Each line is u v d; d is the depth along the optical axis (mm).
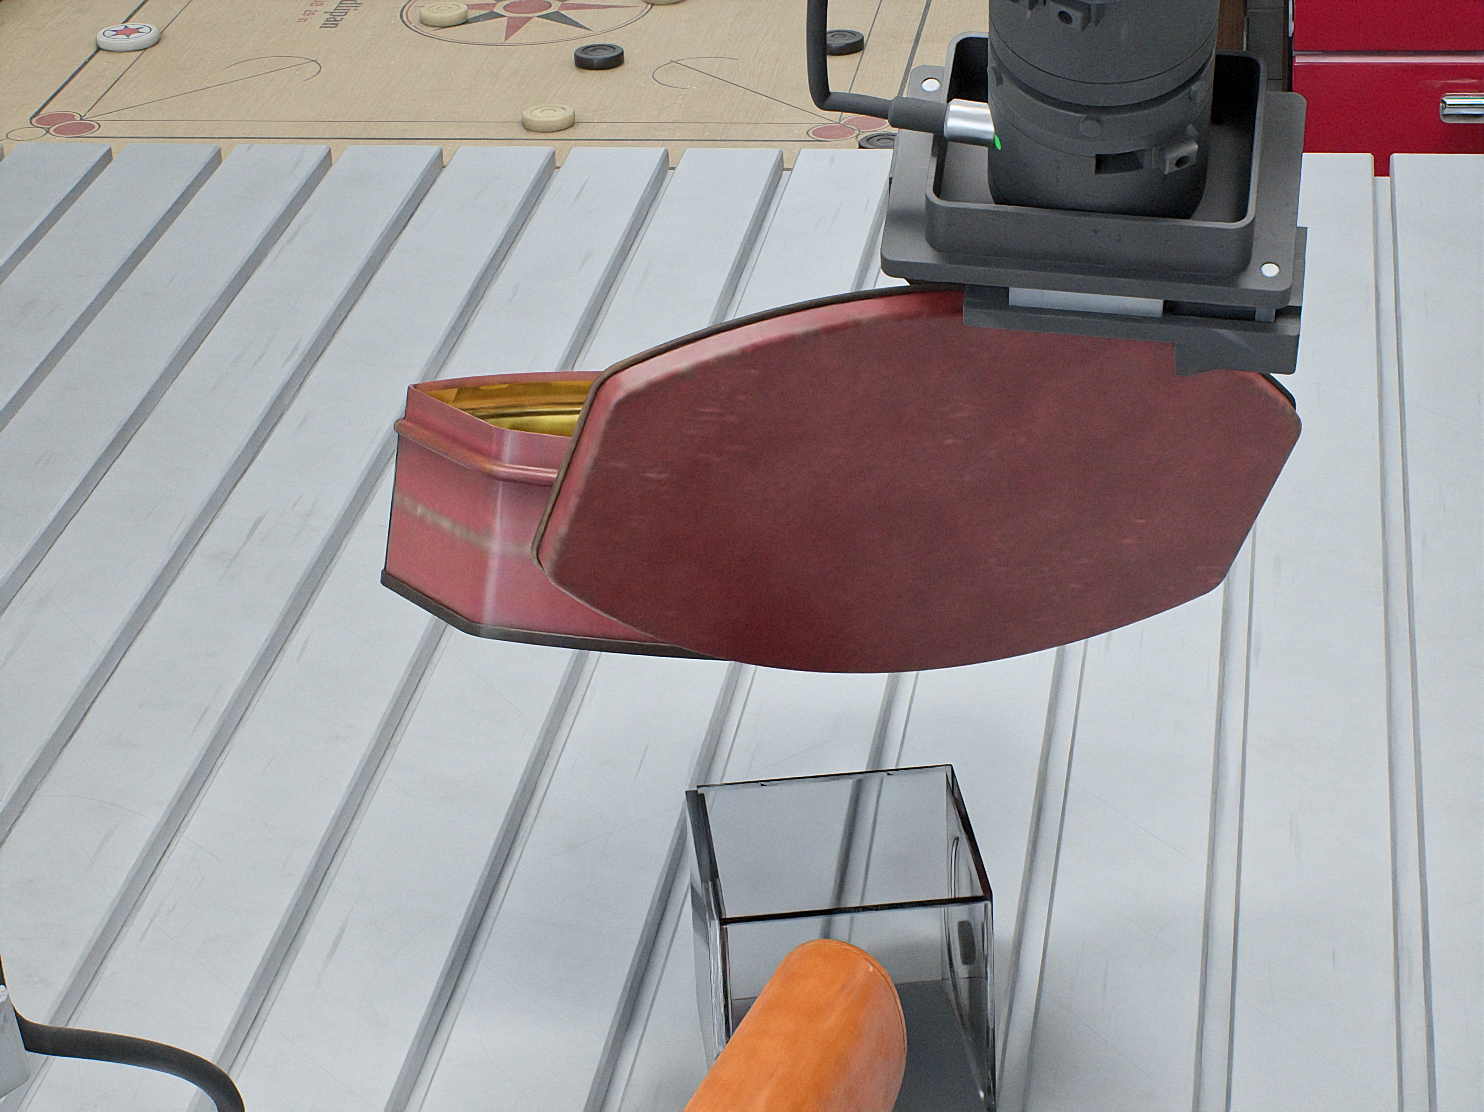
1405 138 2431
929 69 967
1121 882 1144
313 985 1109
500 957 1119
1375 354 1525
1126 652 1287
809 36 906
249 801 1216
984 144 919
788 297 1614
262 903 1155
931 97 960
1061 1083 1044
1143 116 884
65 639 1333
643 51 2297
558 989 1101
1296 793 1191
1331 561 1347
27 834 1202
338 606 1348
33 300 1650
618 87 2232
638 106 2197
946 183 942
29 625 1345
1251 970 1094
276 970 1136
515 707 1269
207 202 1761
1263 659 1278
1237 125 949
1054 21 861
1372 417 1466
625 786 1214
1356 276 1607
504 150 1812
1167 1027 1068
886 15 2344
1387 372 1538
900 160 947
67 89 2276
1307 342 1540
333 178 1785
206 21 2397
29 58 2339
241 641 1325
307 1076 1064
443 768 1231
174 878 1172
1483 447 1434
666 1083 1052
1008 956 1107
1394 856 1154
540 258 1671
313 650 1316
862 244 1670
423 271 1663
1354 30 2404
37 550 1417
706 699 1268
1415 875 1163
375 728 1259
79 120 2219
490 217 1724
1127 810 1185
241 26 2383
